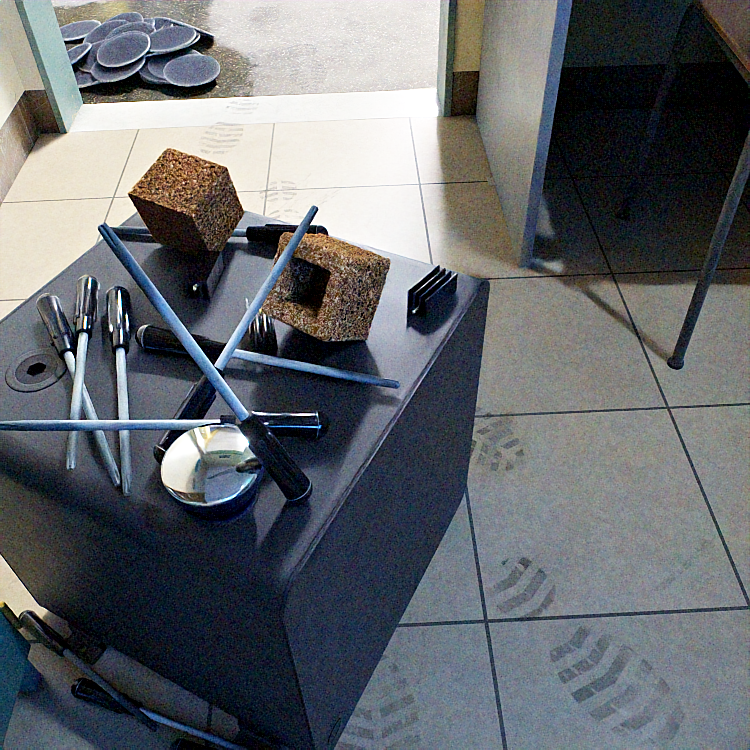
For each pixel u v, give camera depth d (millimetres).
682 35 1201
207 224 739
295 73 1988
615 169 1618
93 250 800
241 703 759
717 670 861
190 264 779
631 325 1272
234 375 665
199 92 1925
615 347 1236
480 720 830
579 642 889
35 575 815
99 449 601
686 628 898
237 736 821
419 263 771
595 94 1777
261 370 668
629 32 1672
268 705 713
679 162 1632
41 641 886
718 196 1537
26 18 1595
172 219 734
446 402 764
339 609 653
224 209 760
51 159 1709
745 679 853
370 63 2020
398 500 716
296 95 1899
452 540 991
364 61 2030
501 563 965
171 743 804
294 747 779
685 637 890
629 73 1742
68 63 1813
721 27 1032
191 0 2385
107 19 2292
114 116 1846
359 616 725
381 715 837
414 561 877
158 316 723
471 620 912
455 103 1781
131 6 2363
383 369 665
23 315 729
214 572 544
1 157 1590
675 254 1405
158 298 467
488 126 1628
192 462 540
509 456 1085
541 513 1016
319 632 620
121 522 573
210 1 2374
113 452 607
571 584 942
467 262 1403
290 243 624
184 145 1736
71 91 1825
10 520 708
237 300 736
